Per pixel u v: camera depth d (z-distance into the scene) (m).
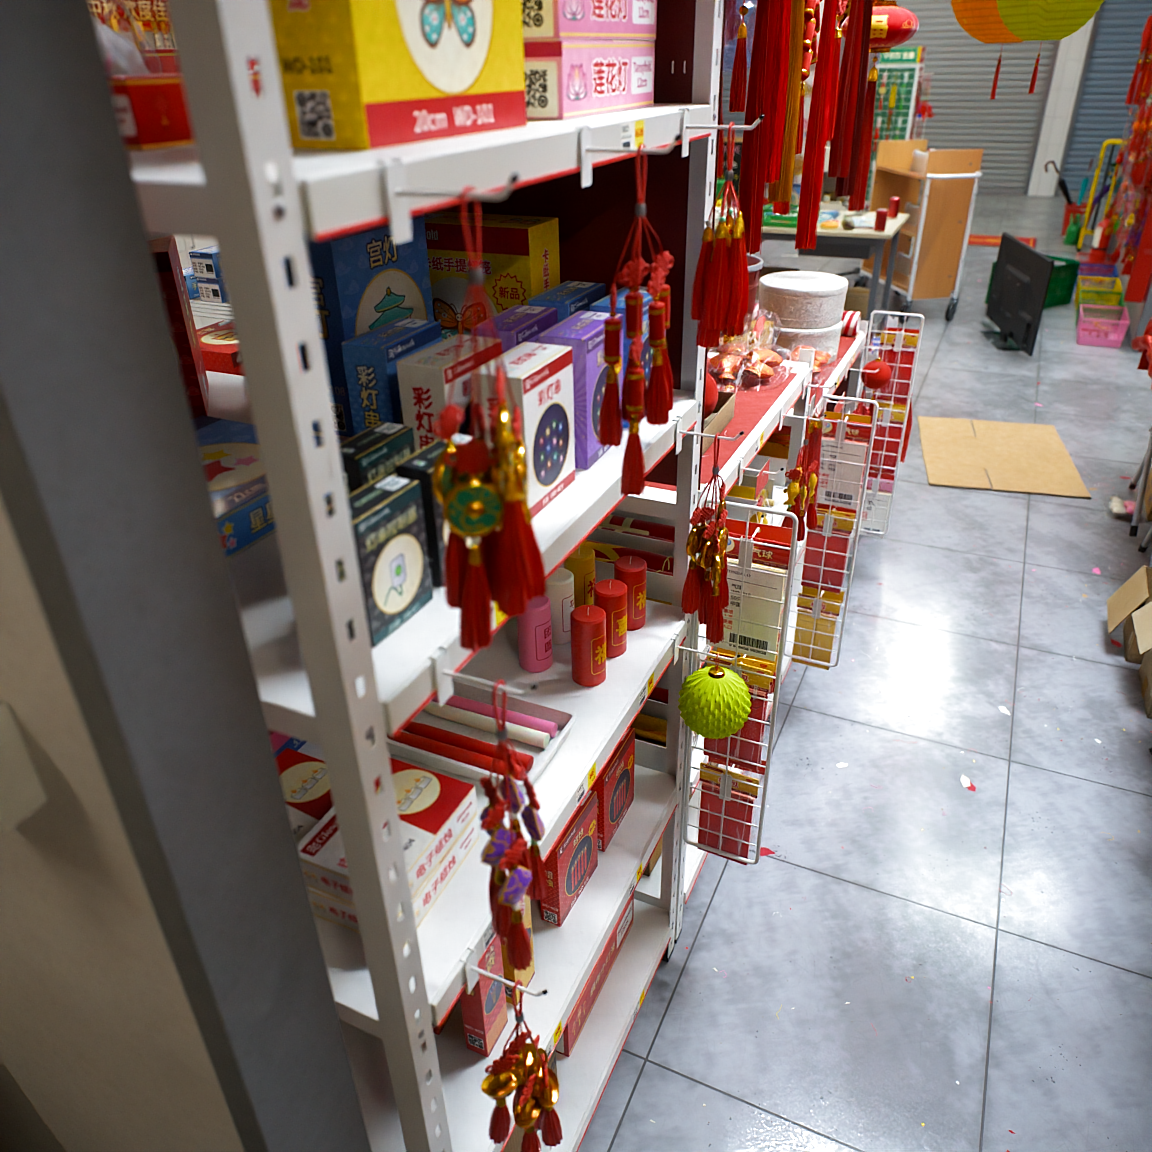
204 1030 0.693
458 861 1.043
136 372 0.493
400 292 1.212
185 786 0.588
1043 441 4.413
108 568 0.501
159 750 0.562
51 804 0.627
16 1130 1.122
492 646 1.441
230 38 0.456
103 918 0.683
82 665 0.514
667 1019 1.826
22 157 0.415
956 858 2.171
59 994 0.809
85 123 0.439
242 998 0.687
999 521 3.697
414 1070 0.894
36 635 0.527
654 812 1.639
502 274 1.240
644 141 0.948
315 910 0.987
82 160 0.441
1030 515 3.739
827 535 2.310
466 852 1.059
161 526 0.529
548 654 1.371
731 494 2.113
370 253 1.141
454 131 0.737
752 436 1.716
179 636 0.558
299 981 0.752
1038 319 5.370
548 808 1.129
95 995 0.770
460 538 0.676
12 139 0.409
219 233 0.512
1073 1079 1.703
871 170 7.064
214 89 0.469
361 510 0.733
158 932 0.651
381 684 0.728
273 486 0.590
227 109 0.471
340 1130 0.865
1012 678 2.782
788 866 2.161
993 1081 1.703
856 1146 1.607
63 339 0.451
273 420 0.562
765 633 1.518
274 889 0.696
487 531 0.658
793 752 2.510
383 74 0.648
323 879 0.951
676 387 1.352
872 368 2.746
